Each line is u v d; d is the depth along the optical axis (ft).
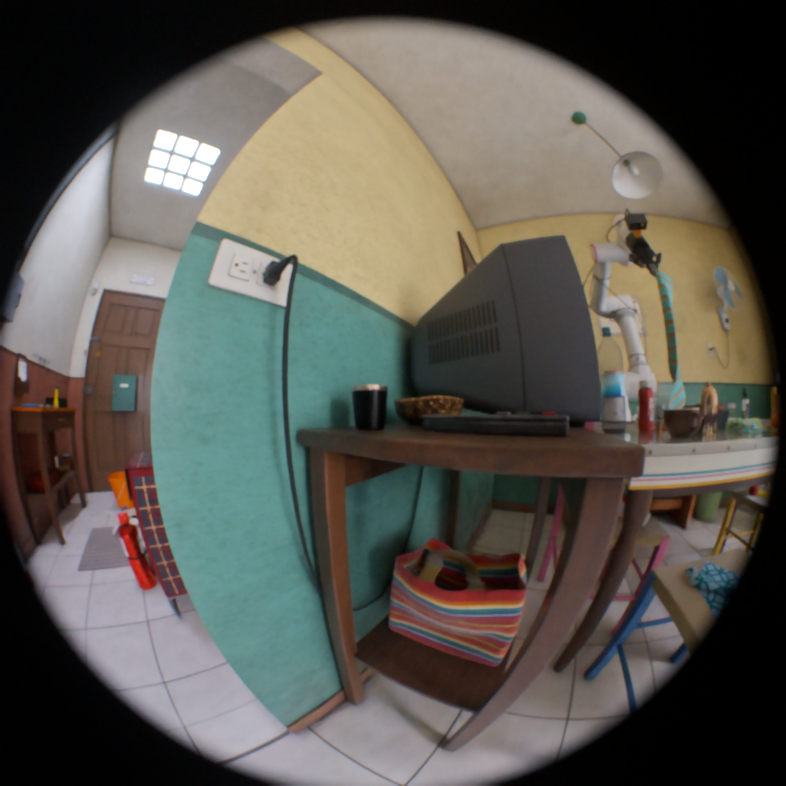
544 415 0.587
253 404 0.802
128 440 4.307
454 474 2.347
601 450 0.336
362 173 1.277
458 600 0.838
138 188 1.725
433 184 2.812
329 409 1.128
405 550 1.745
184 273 0.522
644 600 0.530
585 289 4.026
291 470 0.756
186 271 0.527
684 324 2.187
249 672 0.507
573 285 0.774
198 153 1.876
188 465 0.581
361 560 1.286
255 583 0.711
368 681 1.156
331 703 0.797
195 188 2.899
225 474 0.693
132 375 4.439
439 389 1.401
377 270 1.454
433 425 0.863
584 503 0.370
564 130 1.310
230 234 0.632
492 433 0.702
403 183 1.862
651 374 1.671
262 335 0.823
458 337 1.273
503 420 0.676
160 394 0.509
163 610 1.249
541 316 0.892
